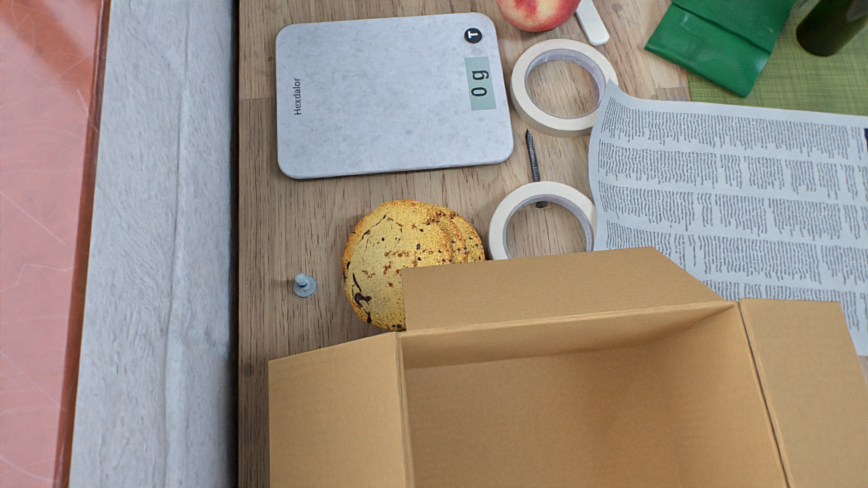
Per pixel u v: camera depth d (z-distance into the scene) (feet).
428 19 1.996
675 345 1.541
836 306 1.395
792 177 1.894
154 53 1.398
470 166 1.888
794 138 1.941
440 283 1.441
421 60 1.942
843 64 2.043
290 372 1.329
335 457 1.210
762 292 1.771
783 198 1.868
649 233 1.825
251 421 1.621
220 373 1.646
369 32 1.972
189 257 1.486
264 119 1.923
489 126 1.869
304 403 1.287
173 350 1.364
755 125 1.953
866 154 1.929
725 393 1.318
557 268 1.484
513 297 1.337
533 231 1.822
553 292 1.348
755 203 1.862
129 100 1.224
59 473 0.783
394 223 1.629
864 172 1.908
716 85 2.002
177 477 1.294
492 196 1.856
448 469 1.579
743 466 1.271
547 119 1.893
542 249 1.804
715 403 1.365
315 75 1.913
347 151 1.828
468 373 1.662
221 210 1.808
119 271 1.111
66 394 0.815
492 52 1.960
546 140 1.926
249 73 1.978
